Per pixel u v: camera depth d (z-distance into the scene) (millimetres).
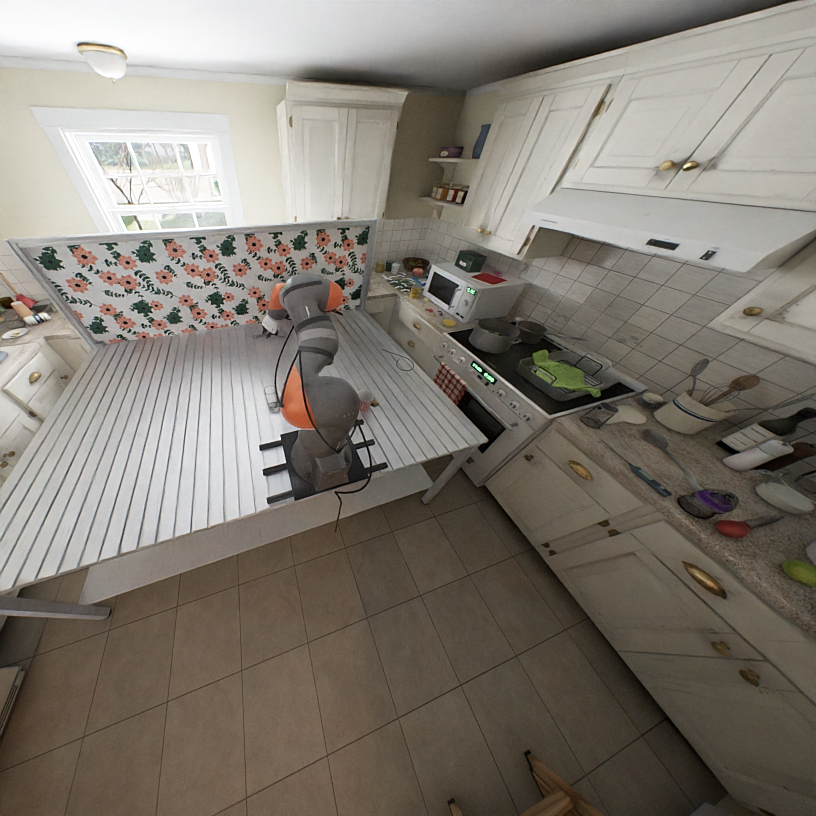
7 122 1428
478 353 1513
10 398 1395
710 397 976
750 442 962
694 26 950
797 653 681
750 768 800
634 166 985
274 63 1359
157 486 934
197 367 1458
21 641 1190
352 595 1319
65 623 1236
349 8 848
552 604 1296
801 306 733
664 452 1018
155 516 857
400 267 2694
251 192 1952
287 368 1455
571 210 1110
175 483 943
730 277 1004
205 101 1578
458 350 1602
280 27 976
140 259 1377
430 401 1277
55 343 1728
